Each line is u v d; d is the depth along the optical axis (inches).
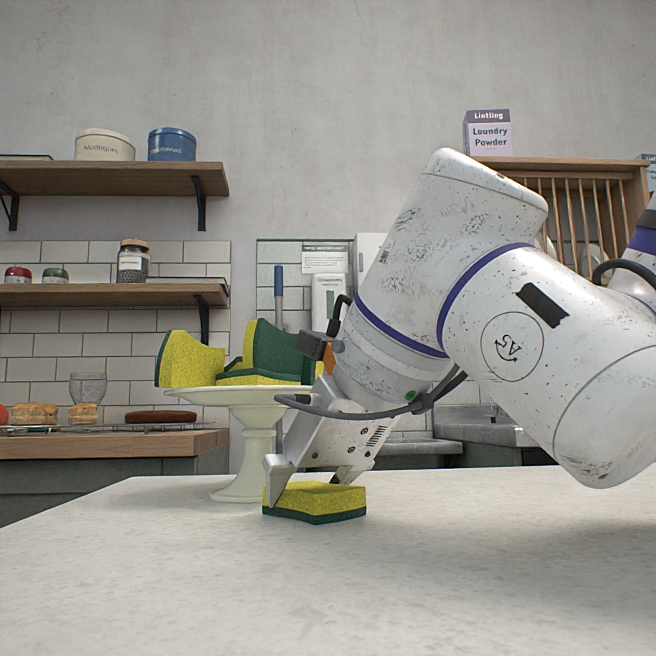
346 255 69.50
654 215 15.65
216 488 29.17
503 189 14.14
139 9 74.58
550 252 62.87
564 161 63.08
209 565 13.68
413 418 66.42
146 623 9.77
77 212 68.78
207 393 23.69
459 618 9.77
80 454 40.01
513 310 12.72
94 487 40.77
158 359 24.31
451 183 14.60
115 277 67.08
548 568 12.80
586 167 64.16
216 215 69.89
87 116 71.22
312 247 69.40
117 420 64.02
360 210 71.29
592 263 65.63
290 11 76.04
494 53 76.95
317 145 72.57
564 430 11.45
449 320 14.16
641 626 9.14
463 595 11.03
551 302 12.34
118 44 73.41
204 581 12.32
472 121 67.94
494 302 13.11
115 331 65.86
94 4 74.29
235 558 14.35
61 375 64.50
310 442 18.29
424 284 14.93
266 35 75.10
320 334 21.19
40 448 39.90
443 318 14.37
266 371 24.56
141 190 67.80
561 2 79.32
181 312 66.83
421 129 74.00
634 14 79.81
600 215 72.41
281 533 17.42
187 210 69.76
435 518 19.48
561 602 10.45
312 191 71.34
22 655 8.43
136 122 71.51
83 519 20.36
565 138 75.22
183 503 24.04
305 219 70.57
